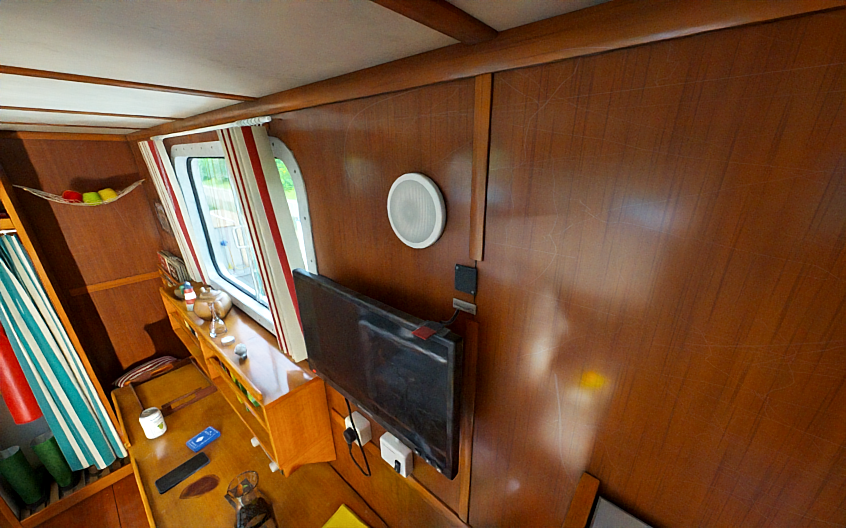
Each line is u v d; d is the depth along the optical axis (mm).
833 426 266
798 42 223
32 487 1669
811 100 227
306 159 681
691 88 265
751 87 243
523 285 422
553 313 405
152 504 1016
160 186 1337
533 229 391
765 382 287
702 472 343
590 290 366
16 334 1467
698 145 272
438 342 432
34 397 1604
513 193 394
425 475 729
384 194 550
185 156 1228
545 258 391
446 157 444
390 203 526
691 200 285
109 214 1917
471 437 576
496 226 423
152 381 1564
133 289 2083
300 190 725
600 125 314
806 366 267
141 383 1545
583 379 403
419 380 485
